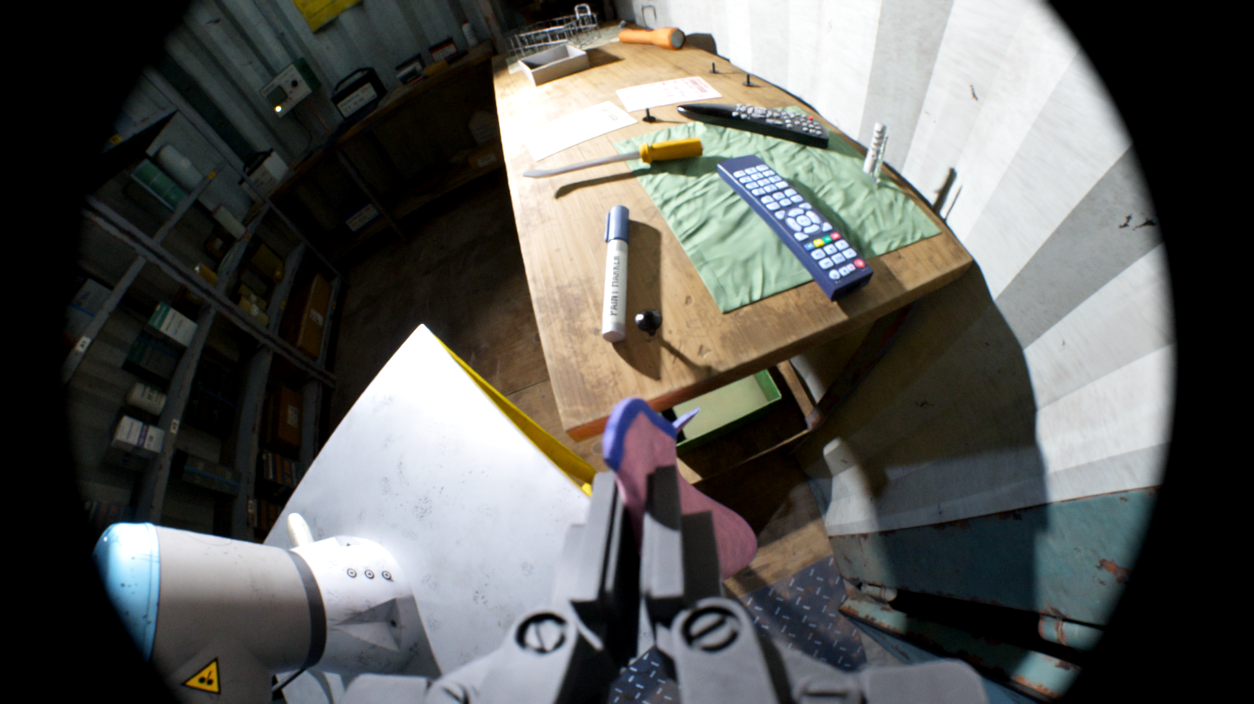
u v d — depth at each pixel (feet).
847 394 1.999
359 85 4.096
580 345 0.958
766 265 0.956
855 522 2.401
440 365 1.024
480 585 0.718
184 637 0.198
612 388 0.887
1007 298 0.738
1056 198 0.440
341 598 0.534
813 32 1.083
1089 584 0.425
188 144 2.941
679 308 0.950
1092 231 0.384
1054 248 0.503
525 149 1.514
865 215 0.976
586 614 0.177
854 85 0.997
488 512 0.800
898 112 0.916
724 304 0.926
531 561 0.731
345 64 4.232
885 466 2.001
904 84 0.804
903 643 1.582
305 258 6.553
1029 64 0.361
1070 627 0.465
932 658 1.326
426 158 6.863
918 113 0.848
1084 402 0.518
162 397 2.188
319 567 0.551
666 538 0.207
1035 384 0.728
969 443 1.152
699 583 0.194
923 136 0.891
